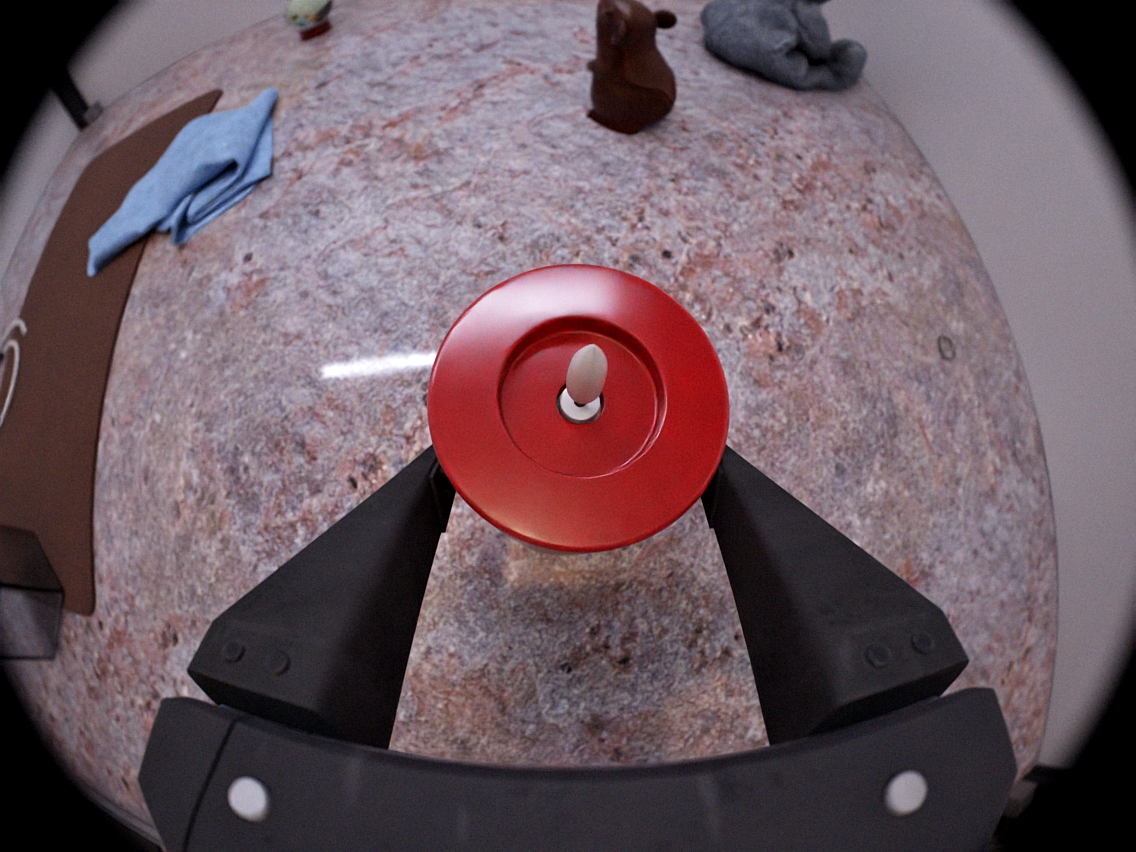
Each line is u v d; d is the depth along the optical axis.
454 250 0.270
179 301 0.255
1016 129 0.206
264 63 0.347
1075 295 0.200
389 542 0.087
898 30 0.293
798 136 0.327
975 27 0.184
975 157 0.275
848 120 0.348
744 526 0.094
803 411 0.253
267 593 0.069
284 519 0.221
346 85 0.324
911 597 0.062
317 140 0.300
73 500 0.203
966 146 0.281
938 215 0.320
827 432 0.250
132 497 0.214
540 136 0.303
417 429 0.239
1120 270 0.139
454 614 0.214
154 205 0.265
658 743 0.199
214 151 0.252
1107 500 0.175
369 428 0.237
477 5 0.375
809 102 0.349
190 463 0.224
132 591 0.197
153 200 0.268
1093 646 0.157
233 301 0.256
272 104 0.306
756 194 0.299
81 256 0.263
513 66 0.332
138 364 0.240
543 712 0.202
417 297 0.260
